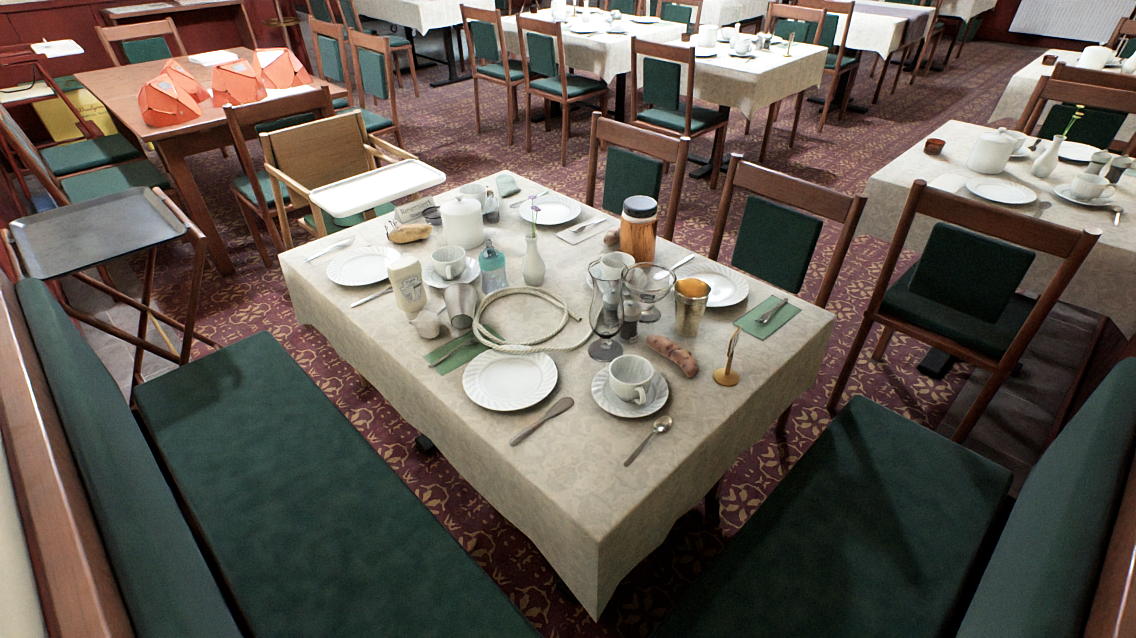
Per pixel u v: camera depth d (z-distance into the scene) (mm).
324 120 1996
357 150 2129
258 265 2885
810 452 1317
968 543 1132
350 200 1738
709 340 1212
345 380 2206
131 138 3209
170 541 856
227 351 1623
